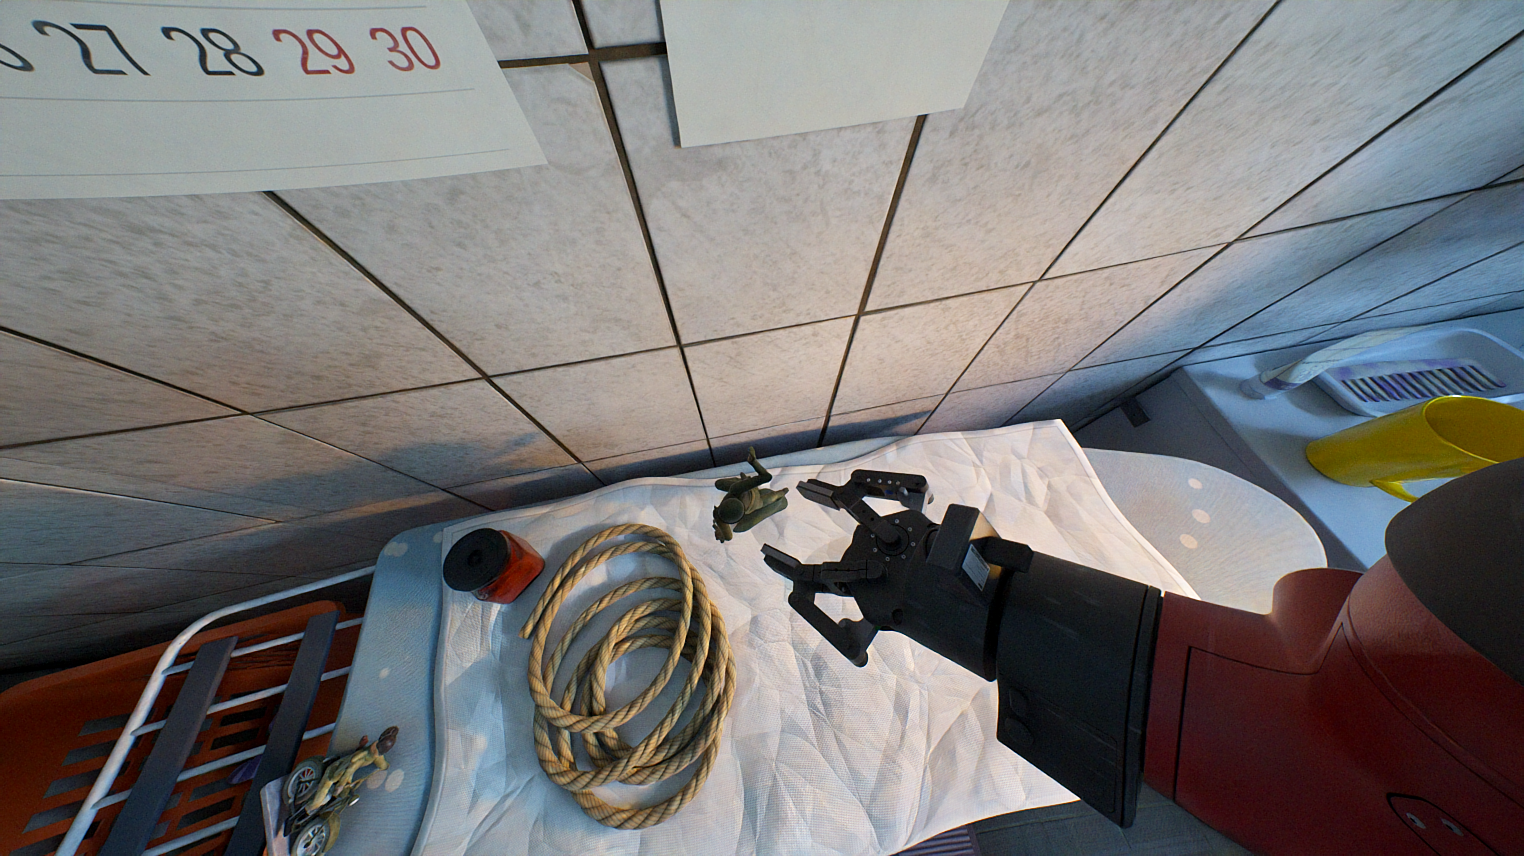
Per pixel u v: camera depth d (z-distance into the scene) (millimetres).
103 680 754
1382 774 157
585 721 408
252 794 430
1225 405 612
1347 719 161
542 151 220
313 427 383
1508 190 425
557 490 613
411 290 278
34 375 298
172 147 202
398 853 399
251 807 426
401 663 456
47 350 283
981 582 220
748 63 203
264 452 403
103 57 179
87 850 760
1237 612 211
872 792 395
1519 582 116
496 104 200
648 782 398
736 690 433
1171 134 291
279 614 736
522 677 444
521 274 281
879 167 263
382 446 429
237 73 184
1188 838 1066
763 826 386
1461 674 126
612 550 483
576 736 423
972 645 247
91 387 311
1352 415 603
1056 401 683
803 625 456
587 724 407
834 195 273
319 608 737
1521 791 127
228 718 981
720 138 228
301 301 274
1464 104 330
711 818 391
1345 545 537
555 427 459
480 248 260
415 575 491
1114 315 478
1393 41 277
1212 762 188
